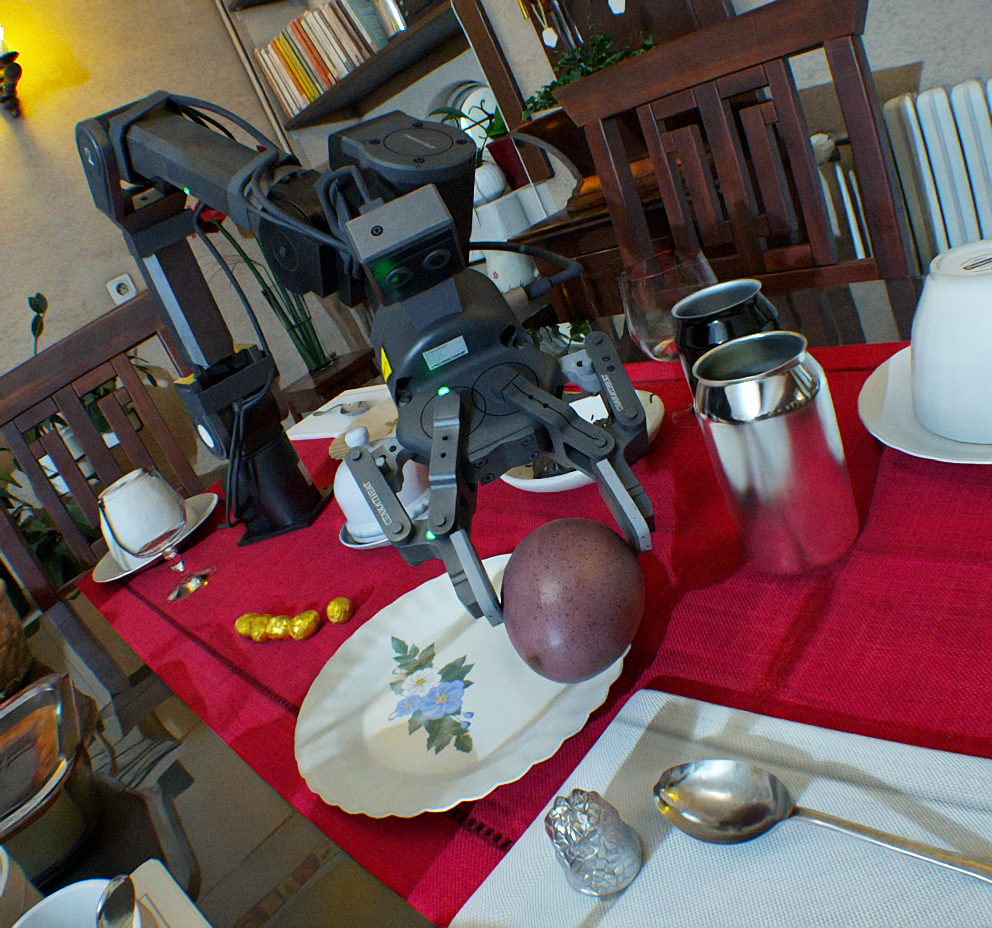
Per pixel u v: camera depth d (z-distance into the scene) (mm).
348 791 330
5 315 1817
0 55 1576
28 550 989
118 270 2037
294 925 297
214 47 2177
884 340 571
